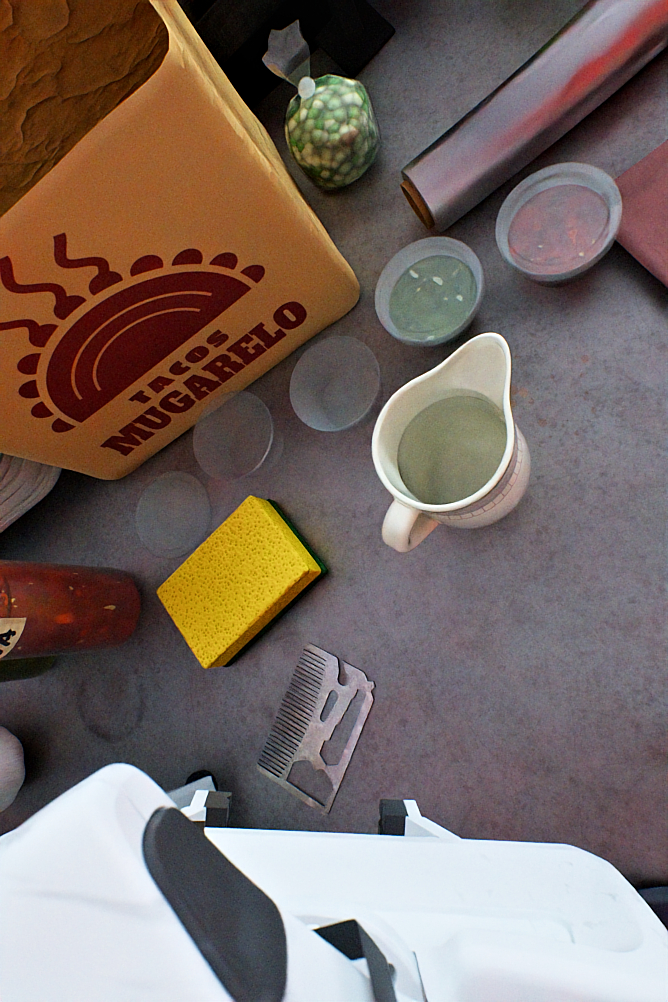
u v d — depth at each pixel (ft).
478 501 0.896
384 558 1.242
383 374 1.307
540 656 1.101
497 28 1.328
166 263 1.022
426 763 1.149
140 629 1.450
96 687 1.474
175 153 0.861
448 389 0.984
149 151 0.845
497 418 1.086
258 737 1.290
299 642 1.287
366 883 0.604
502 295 1.232
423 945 0.525
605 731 1.043
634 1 1.081
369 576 1.249
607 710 1.047
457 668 1.153
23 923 0.291
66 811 0.310
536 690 1.095
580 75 1.111
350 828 1.186
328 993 0.329
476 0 1.358
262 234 1.054
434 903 0.582
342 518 1.292
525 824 1.069
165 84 0.776
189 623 1.284
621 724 1.036
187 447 1.480
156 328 1.141
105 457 1.421
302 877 0.606
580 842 1.033
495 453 1.164
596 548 1.092
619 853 1.010
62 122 1.317
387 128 1.398
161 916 0.287
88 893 0.291
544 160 1.241
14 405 1.151
